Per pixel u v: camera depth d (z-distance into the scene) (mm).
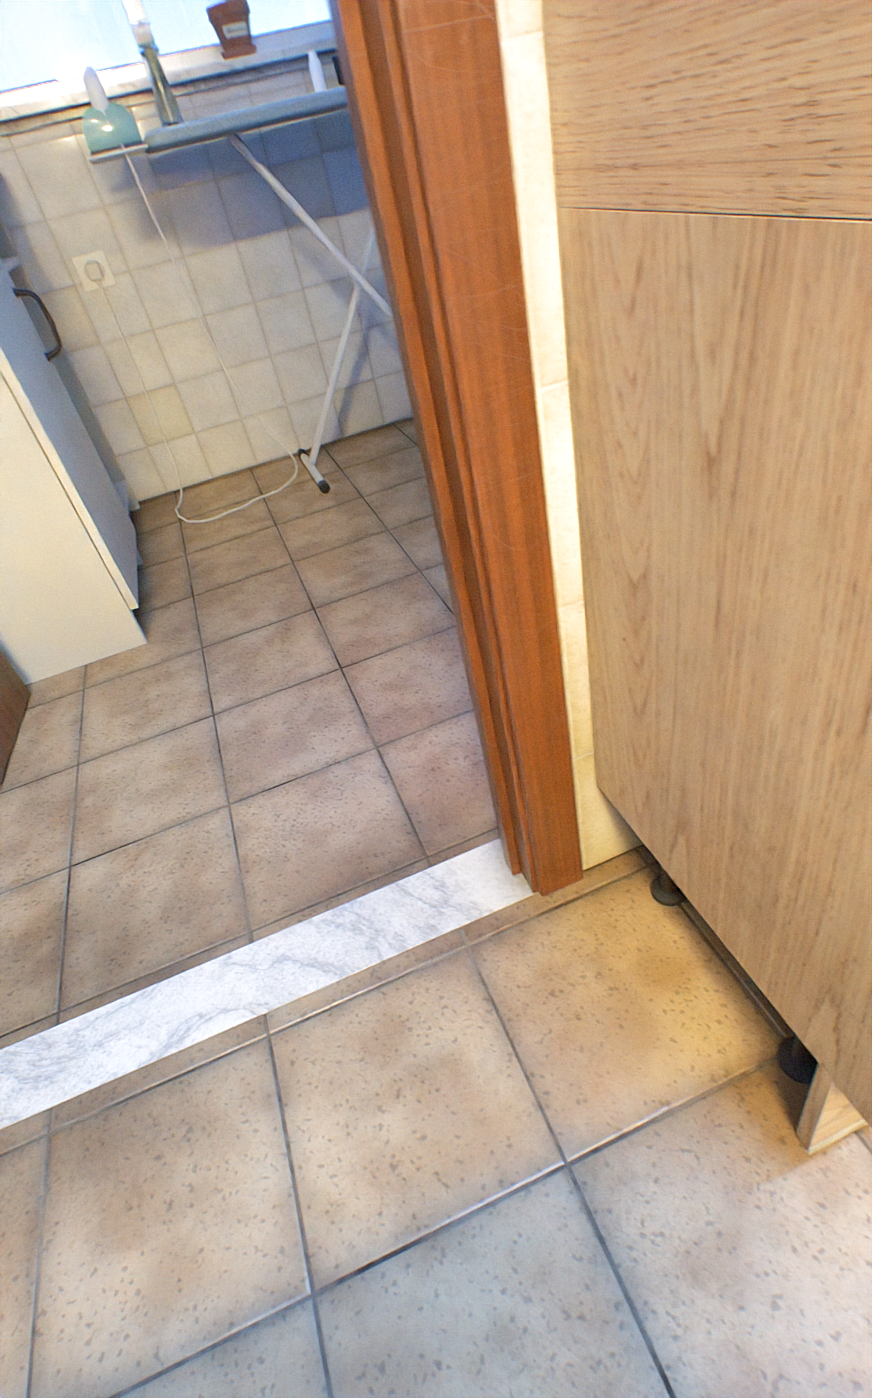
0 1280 679
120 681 1470
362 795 1088
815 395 329
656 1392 541
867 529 329
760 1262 588
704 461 423
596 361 496
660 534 498
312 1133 729
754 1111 672
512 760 752
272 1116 749
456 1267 622
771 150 305
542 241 486
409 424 2380
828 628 376
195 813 1126
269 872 1005
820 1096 576
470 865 951
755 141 311
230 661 1452
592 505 580
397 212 479
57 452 1322
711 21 310
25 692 1465
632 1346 563
